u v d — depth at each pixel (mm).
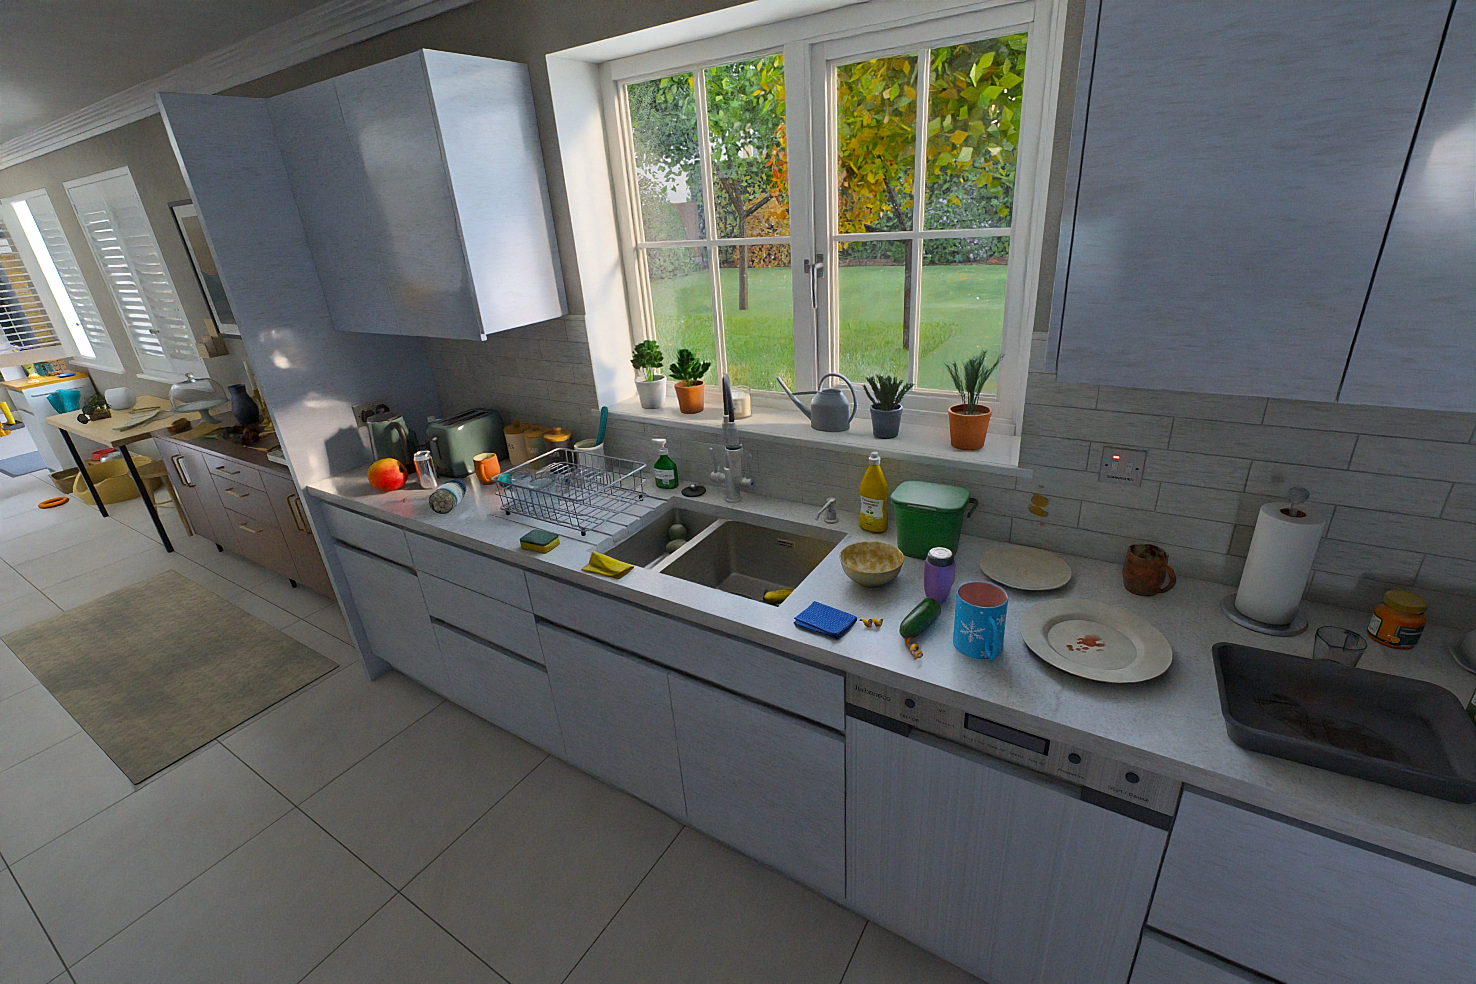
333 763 2382
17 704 2815
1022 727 1171
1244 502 1386
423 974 1688
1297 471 1317
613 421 2319
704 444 2132
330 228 2214
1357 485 1273
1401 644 1224
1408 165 852
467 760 2352
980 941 1458
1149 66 953
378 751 2422
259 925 1837
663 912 1796
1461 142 820
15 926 1878
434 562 2170
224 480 3370
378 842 2062
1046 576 1534
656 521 2071
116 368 5067
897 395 1845
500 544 1893
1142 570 1417
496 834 2061
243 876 1982
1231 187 954
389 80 1801
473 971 1687
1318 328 960
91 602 3579
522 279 2067
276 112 2135
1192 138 957
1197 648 1277
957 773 1314
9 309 7229
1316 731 1068
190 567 3896
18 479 5662
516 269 2042
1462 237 850
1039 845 1272
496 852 2002
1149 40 942
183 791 2306
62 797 2316
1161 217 1011
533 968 1684
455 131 1803
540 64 1934
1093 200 1049
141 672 2959
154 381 4723
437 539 2119
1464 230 846
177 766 2420
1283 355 994
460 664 2353
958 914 1463
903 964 1632
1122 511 1524
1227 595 1409
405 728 2524
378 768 2346
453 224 1878
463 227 1869
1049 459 1569
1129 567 1441
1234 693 1159
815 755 1522
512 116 1944
